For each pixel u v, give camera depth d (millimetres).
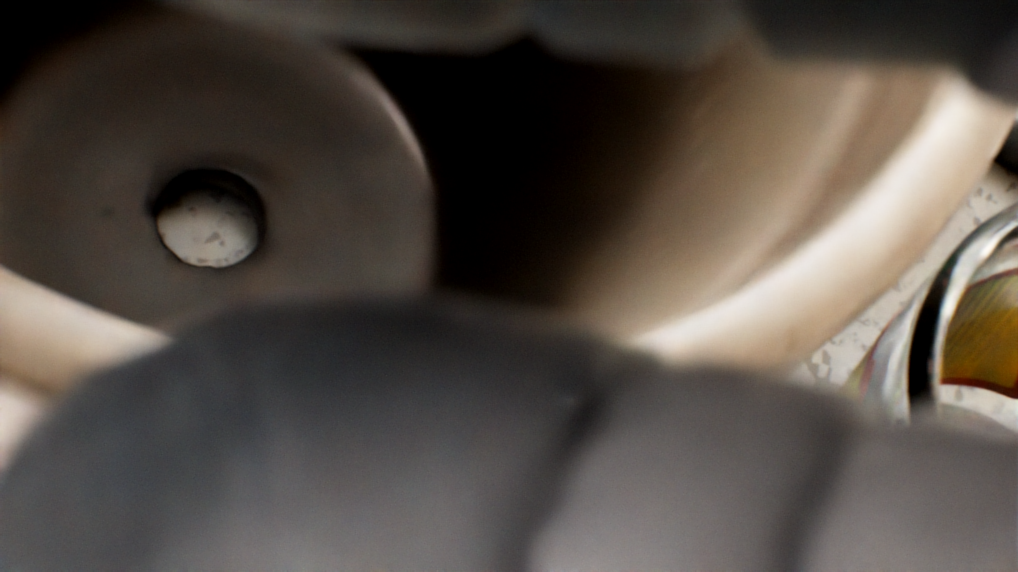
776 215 167
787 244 159
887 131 157
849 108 171
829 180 165
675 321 138
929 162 147
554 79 224
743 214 171
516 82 230
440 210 239
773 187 171
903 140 150
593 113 217
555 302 204
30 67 233
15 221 227
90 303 226
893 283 146
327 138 241
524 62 229
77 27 236
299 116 241
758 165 176
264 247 233
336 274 235
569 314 193
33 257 226
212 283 231
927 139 148
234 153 237
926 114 150
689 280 167
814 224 152
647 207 196
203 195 241
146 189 233
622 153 209
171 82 238
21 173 230
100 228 230
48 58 235
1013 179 270
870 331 256
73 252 228
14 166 230
